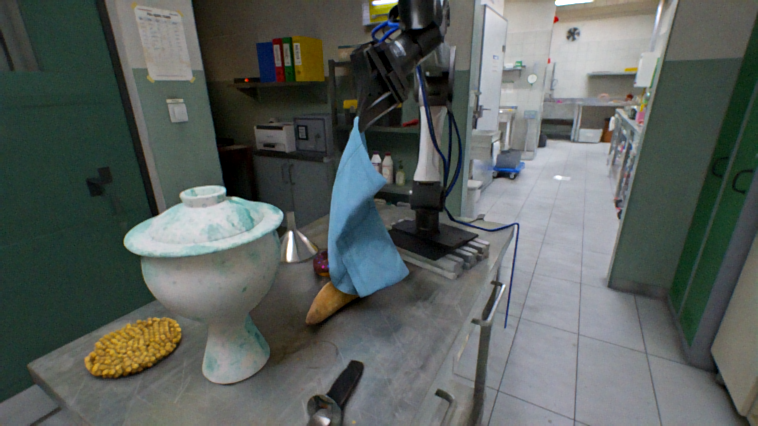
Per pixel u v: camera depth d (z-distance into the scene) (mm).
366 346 592
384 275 636
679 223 2032
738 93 1655
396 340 604
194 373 543
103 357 556
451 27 2320
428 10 511
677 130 1907
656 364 1687
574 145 7748
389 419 460
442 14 549
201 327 649
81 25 1380
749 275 1387
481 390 1292
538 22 6090
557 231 3238
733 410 1443
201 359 571
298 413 472
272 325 650
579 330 1932
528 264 2654
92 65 1430
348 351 581
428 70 814
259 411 476
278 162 2988
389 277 637
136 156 1633
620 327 1948
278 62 2757
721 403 1476
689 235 1955
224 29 3339
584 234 3161
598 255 2770
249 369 531
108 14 1450
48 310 1432
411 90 2595
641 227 2133
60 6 1318
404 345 592
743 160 1485
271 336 621
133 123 1594
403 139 2753
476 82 3603
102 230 1555
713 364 1632
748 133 1484
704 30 1737
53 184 1382
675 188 1990
